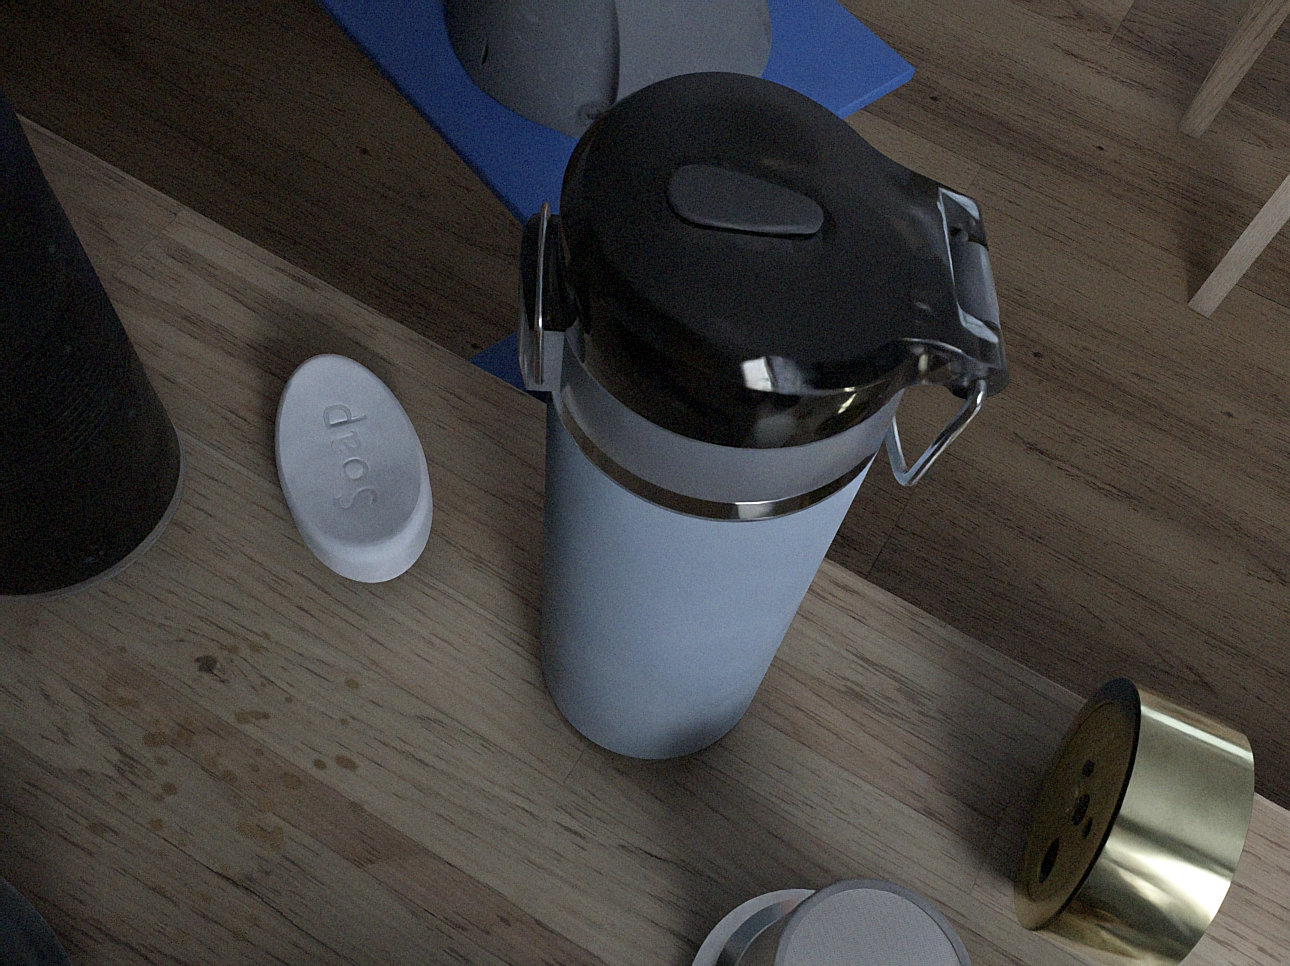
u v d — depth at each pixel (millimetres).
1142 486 1600
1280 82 2014
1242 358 1722
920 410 1627
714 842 418
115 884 394
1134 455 1623
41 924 351
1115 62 2003
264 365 496
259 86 1799
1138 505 1585
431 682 437
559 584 331
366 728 426
